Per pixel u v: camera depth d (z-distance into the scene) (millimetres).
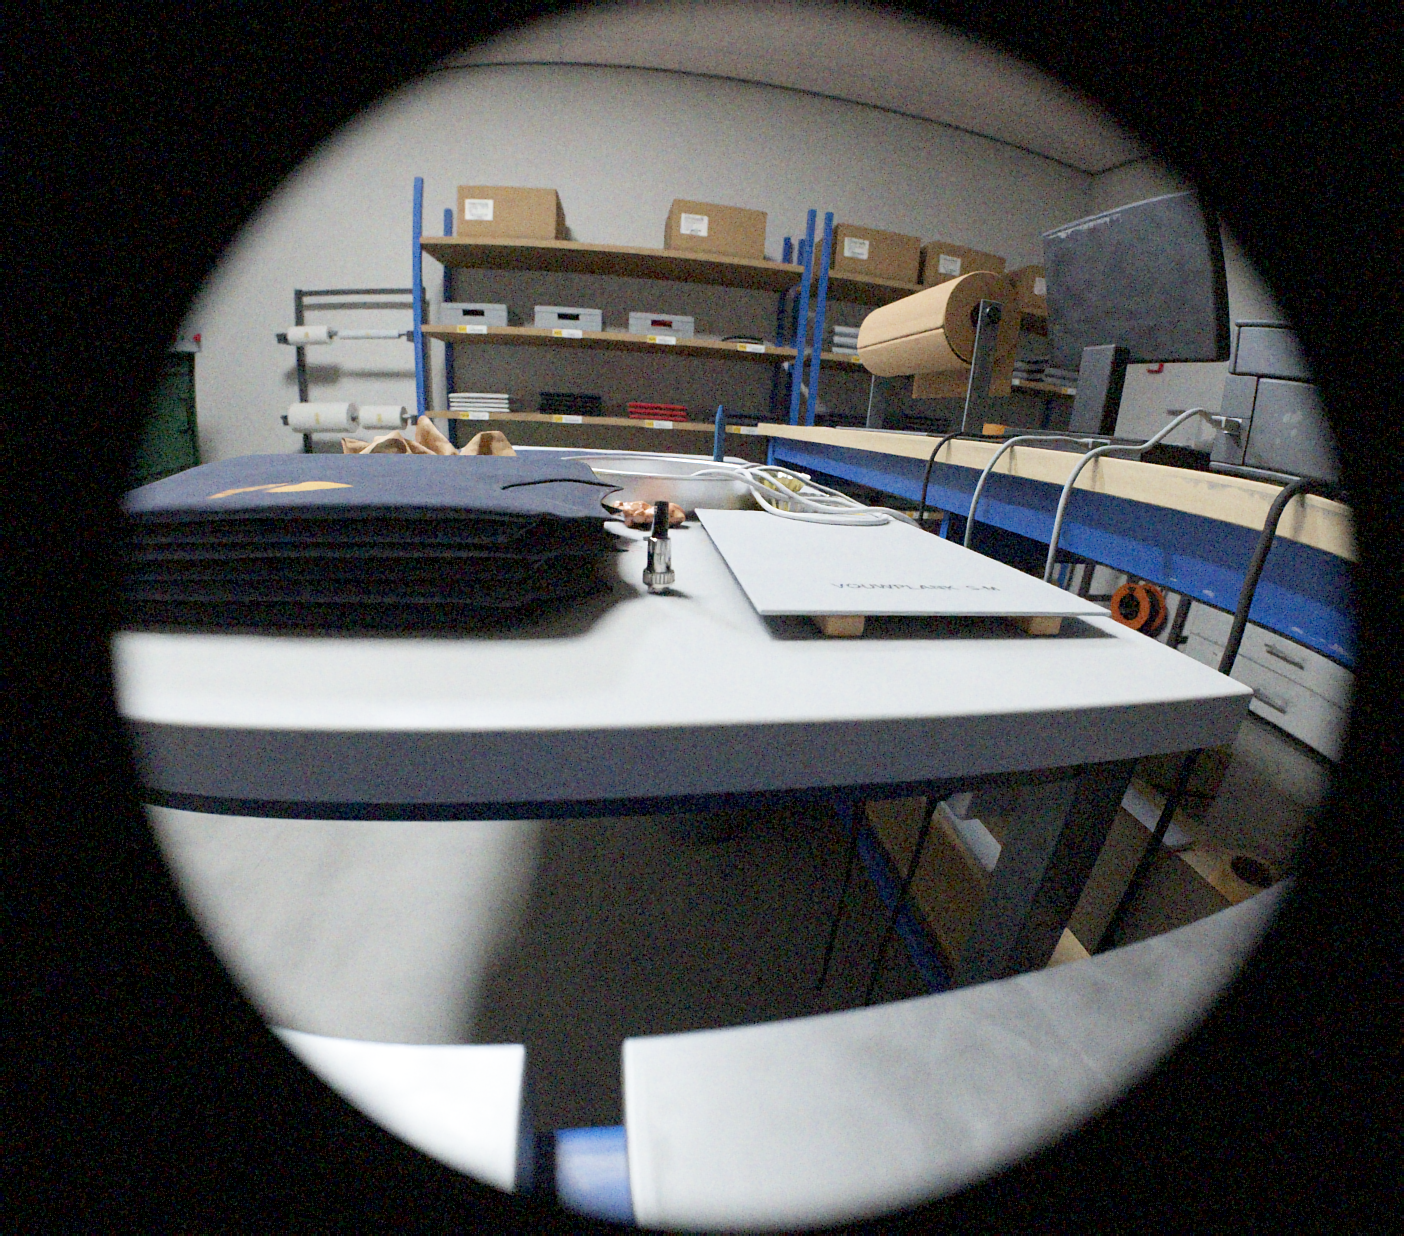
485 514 234
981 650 268
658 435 3062
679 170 2617
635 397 2973
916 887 806
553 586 286
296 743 164
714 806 244
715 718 190
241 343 2481
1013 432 657
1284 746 1702
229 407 2575
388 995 787
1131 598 2693
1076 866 302
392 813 217
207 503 212
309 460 411
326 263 2451
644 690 205
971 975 359
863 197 2806
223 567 227
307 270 2440
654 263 2458
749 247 2424
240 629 226
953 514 715
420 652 221
